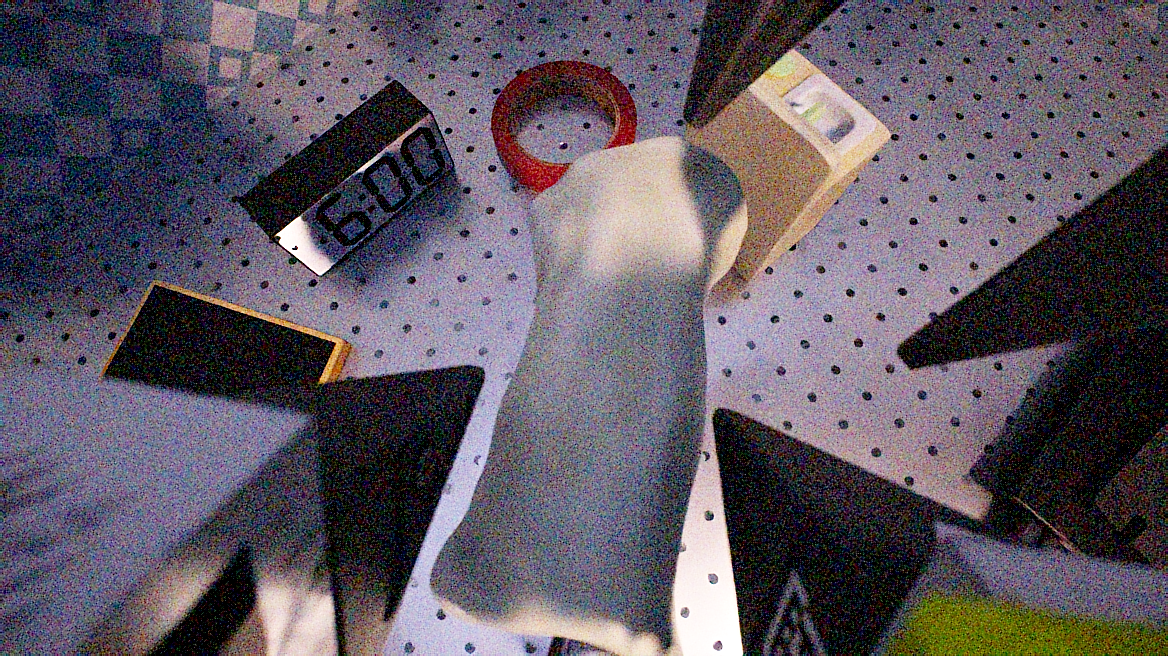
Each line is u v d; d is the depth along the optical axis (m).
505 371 0.330
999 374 0.319
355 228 0.342
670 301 0.104
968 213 0.350
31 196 0.347
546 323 0.107
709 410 0.318
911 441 0.309
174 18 0.339
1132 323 0.053
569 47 0.401
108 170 0.372
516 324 0.338
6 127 0.311
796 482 0.062
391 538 0.060
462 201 0.365
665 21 0.405
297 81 0.401
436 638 0.287
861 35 0.396
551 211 0.129
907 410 0.314
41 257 0.364
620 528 0.078
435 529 0.304
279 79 0.402
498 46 0.404
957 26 0.398
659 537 0.083
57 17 0.295
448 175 0.372
